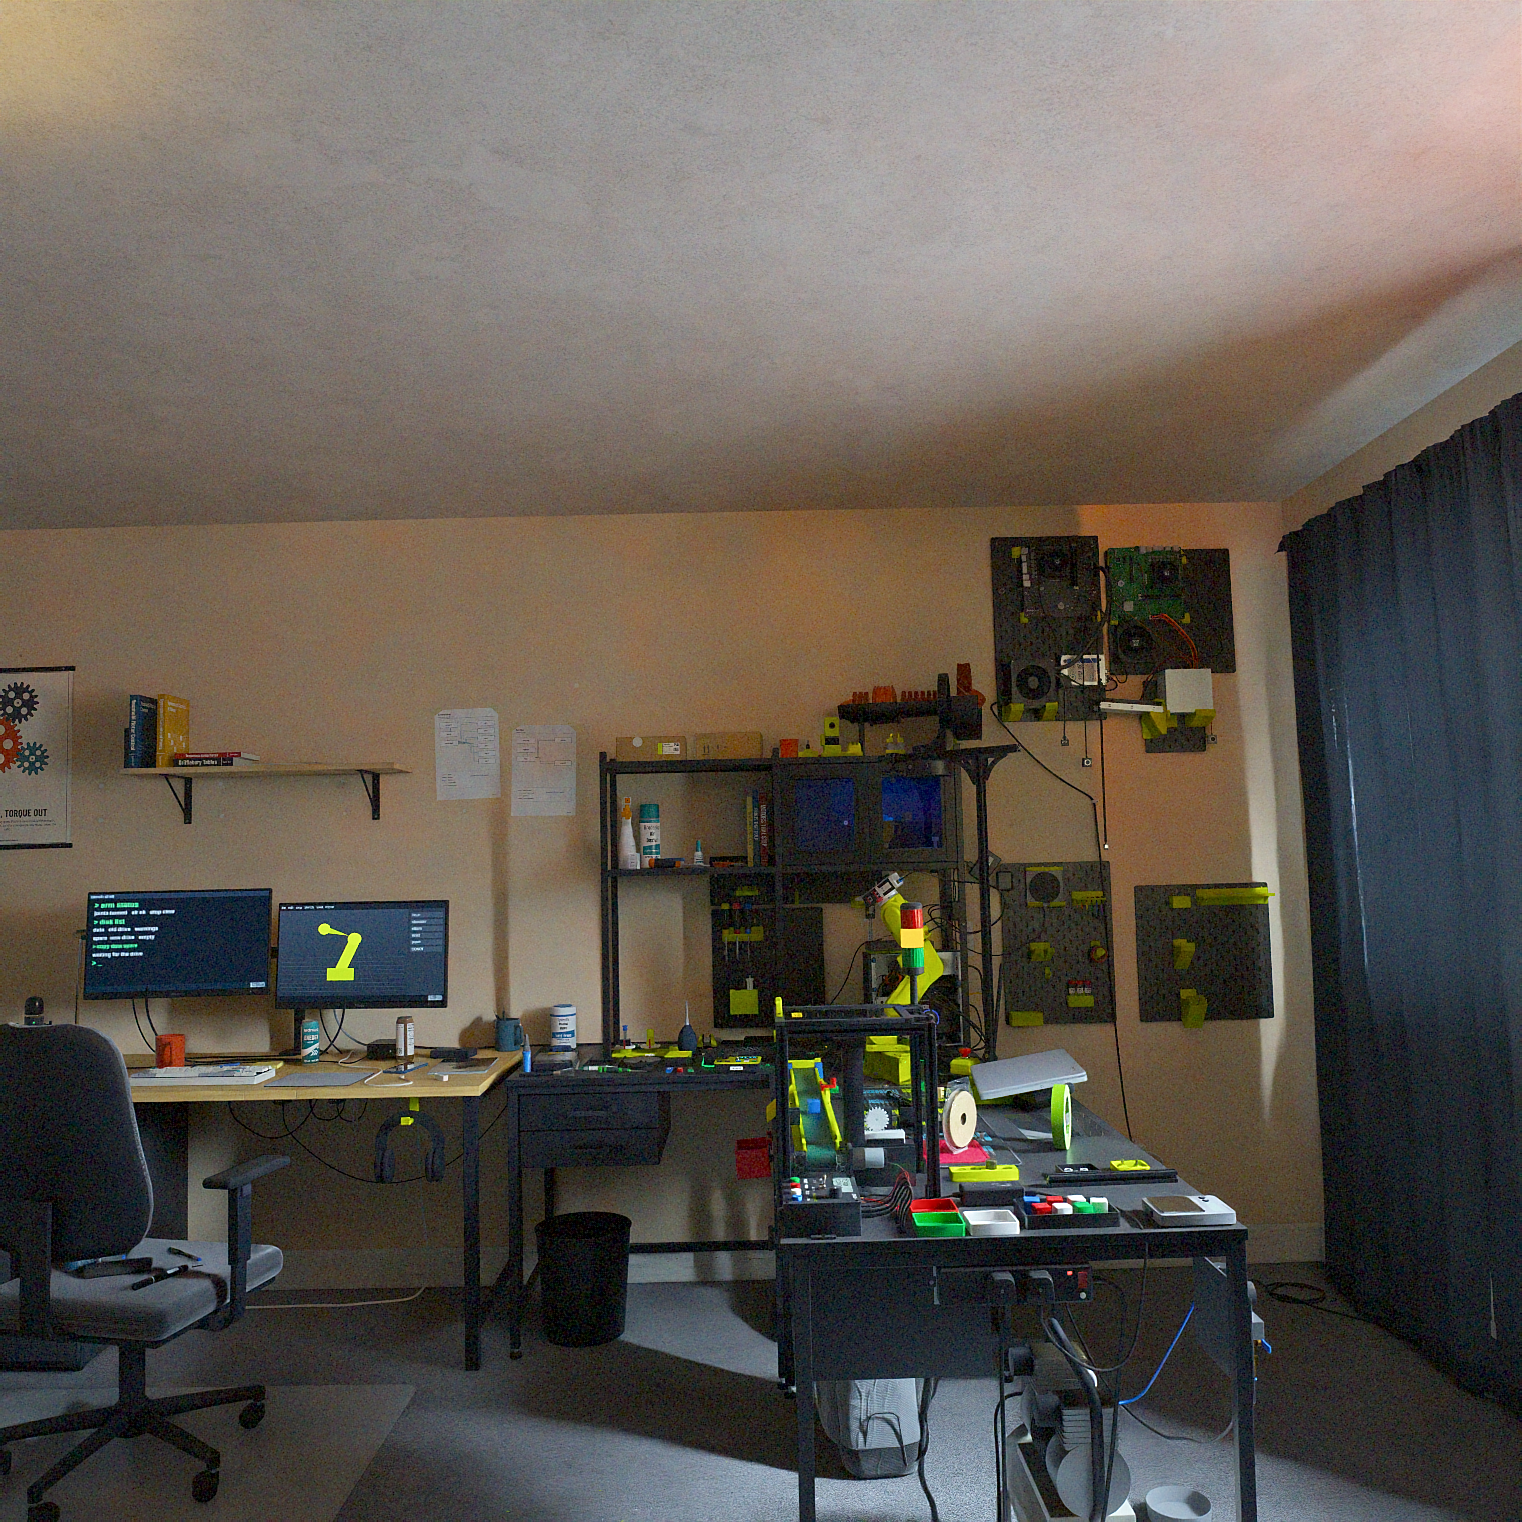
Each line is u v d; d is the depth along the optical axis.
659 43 1.722
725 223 2.224
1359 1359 3.131
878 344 2.772
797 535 4.087
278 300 2.476
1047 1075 2.798
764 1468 2.661
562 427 3.255
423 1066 3.568
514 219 2.190
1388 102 1.888
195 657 4.038
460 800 4.006
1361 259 2.405
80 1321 2.518
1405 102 1.888
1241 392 3.109
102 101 1.809
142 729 3.858
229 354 2.730
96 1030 2.491
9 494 3.684
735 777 4.020
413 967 3.668
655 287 2.469
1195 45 1.747
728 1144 3.924
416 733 4.023
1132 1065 3.954
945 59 1.771
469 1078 3.362
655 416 3.192
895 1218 1.968
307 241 2.245
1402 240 2.330
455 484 3.719
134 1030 3.937
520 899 3.982
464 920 3.975
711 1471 2.653
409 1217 3.897
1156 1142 3.935
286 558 4.067
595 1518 2.468
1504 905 2.668
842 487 3.848
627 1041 3.702
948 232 2.274
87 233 2.187
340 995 3.677
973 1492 2.535
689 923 3.980
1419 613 3.021
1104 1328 3.398
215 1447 2.798
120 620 4.046
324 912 3.720
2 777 3.996
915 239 2.298
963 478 3.783
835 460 3.584
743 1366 3.208
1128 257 2.384
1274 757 4.039
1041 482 3.841
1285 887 4.005
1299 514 3.980
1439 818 2.966
